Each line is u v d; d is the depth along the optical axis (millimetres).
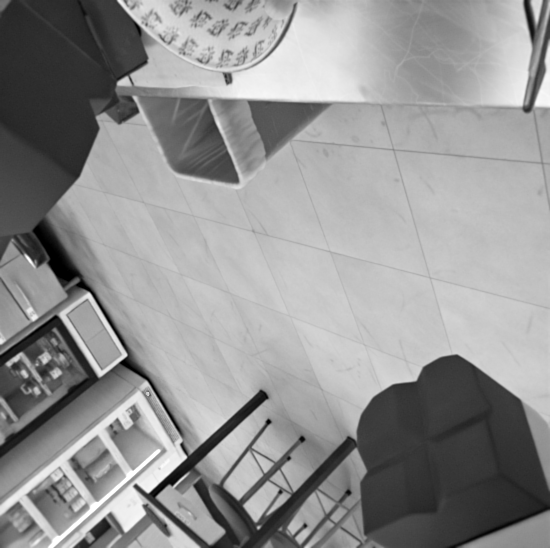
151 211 3173
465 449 74
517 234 1637
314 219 2227
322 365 2832
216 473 5361
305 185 2150
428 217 1826
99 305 4886
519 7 346
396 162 1790
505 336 1889
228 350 3532
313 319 2647
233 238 2730
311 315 2639
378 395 89
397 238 1974
